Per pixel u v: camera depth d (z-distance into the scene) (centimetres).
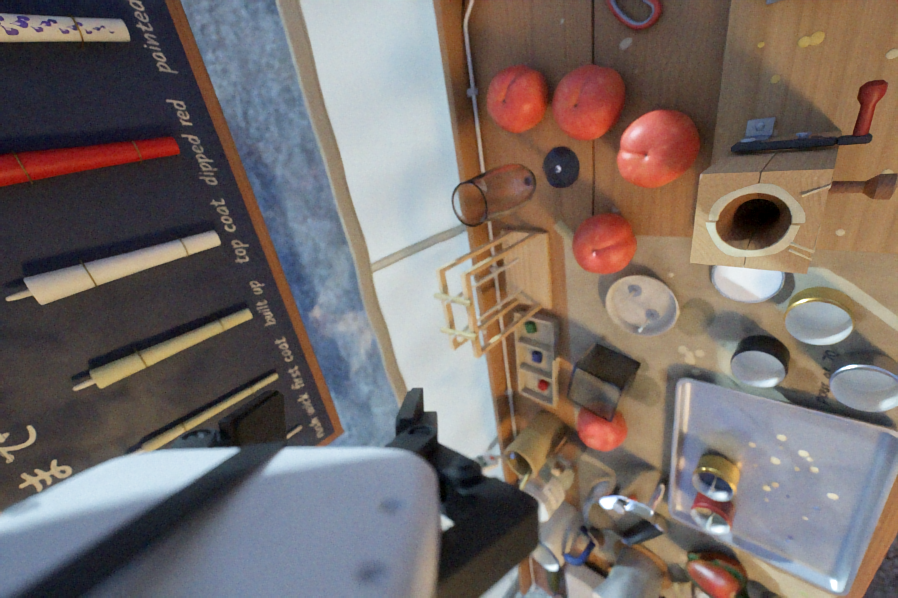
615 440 63.5
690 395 57.7
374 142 60.8
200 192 42.0
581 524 87.3
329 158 55.9
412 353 76.2
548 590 114.9
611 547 86.0
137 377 40.9
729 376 52.7
